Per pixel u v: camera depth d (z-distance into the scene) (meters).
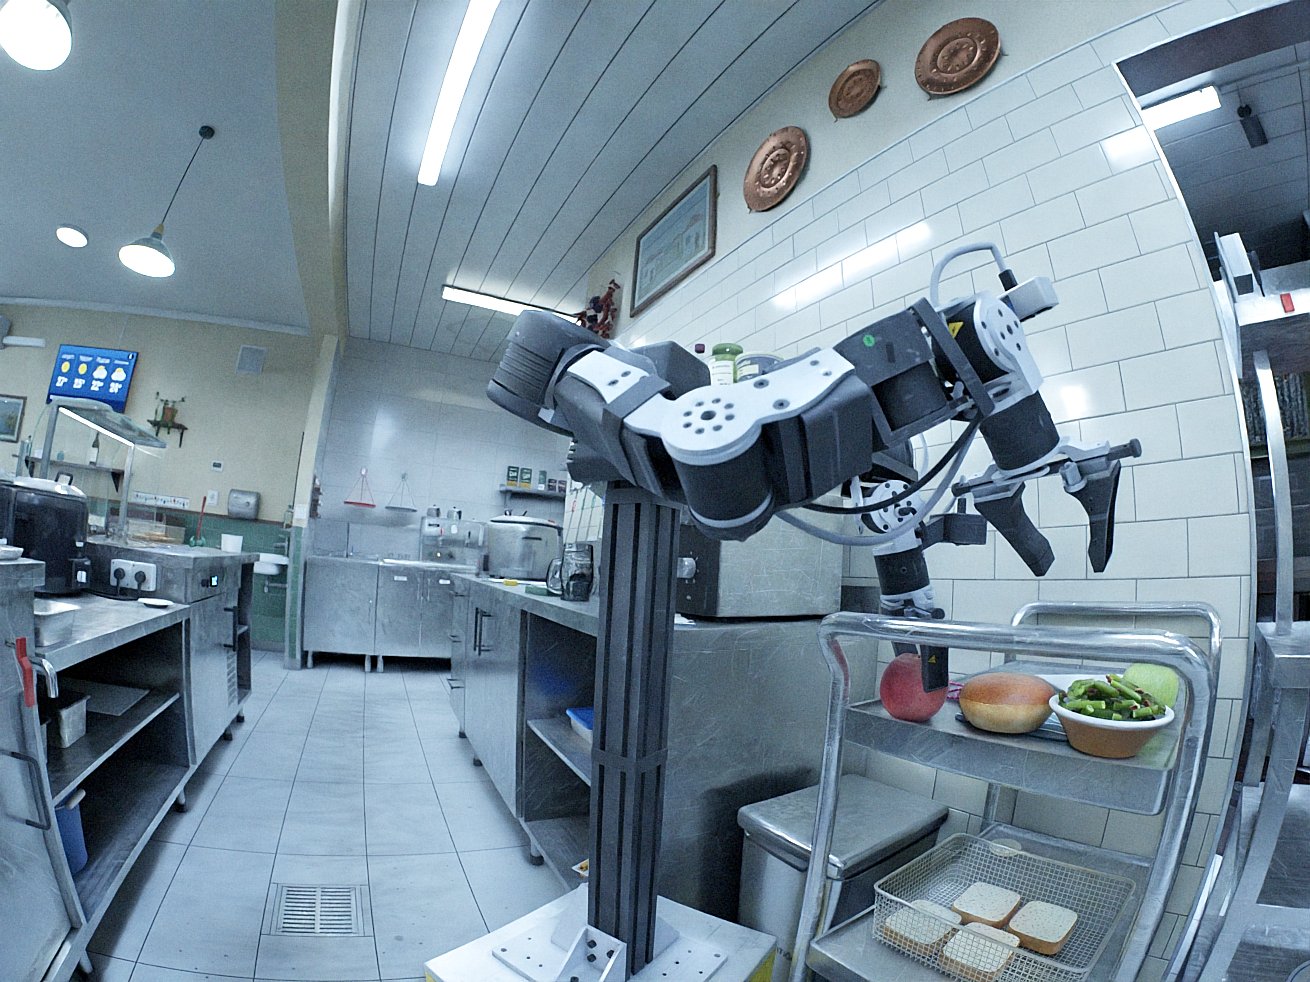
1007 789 0.825
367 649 3.678
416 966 0.859
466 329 4.219
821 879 0.530
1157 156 0.602
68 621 0.587
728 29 1.444
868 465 0.334
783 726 0.985
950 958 0.422
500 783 1.629
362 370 4.319
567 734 1.394
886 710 0.569
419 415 4.585
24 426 2.442
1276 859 0.306
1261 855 0.280
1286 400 1.564
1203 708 0.230
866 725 0.516
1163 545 0.648
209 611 1.491
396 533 4.408
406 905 1.093
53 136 1.077
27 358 2.429
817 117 1.505
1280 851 0.315
